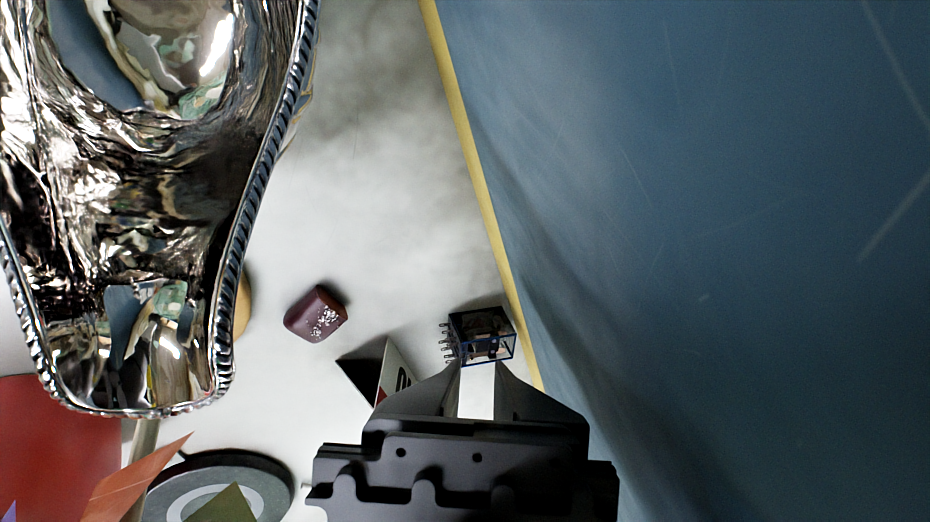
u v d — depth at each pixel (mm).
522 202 185
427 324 333
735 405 90
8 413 243
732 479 103
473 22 153
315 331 290
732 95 60
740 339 79
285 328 303
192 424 323
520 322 323
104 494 169
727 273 75
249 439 344
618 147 93
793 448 77
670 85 71
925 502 56
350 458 139
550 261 180
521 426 151
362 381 344
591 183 113
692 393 106
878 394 56
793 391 71
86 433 259
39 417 248
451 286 321
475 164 250
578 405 241
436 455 138
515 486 138
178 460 332
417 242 296
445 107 257
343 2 219
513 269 266
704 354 93
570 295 172
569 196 131
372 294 307
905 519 60
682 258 87
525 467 137
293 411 342
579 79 98
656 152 81
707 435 107
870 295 52
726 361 86
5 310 250
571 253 150
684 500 140
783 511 88
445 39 201
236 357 304
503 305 343
